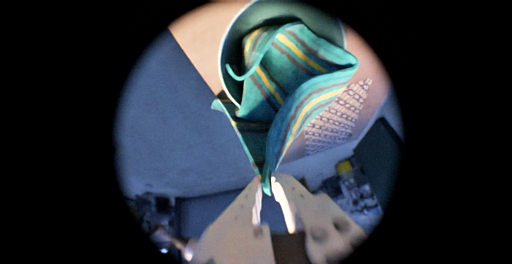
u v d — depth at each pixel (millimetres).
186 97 851
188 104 907
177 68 658
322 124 421
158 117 932
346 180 3600
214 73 216
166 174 1933
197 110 977
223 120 1137
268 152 107
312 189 7786
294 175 3347
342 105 350
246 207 67
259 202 86
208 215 3251
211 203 3424
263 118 182
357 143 2320
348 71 120
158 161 1528
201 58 187
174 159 1558
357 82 280
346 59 120
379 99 350
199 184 2641
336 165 3322
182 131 1145
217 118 1101
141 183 2160
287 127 137
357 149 2396
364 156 2186
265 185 93
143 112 845
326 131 468
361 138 2139
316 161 2691
